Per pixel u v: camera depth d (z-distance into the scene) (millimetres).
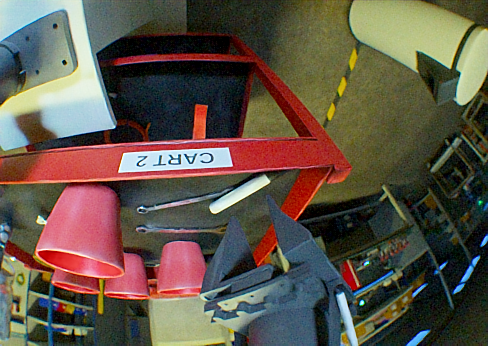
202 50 680
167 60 362
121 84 406
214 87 475
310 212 2461
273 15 751
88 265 185
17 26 80
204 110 518
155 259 418
